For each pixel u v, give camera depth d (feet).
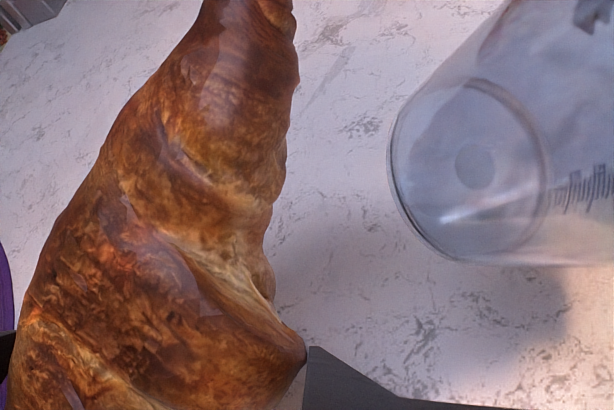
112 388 0.323
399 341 0.556
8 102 1.336
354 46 0.872
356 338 0.579
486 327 0.522
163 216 0.331
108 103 1.093
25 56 1.468
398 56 0.815
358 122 0.771
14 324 0.820
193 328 0.305
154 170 0.329
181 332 0.307
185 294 0.310
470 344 0.519
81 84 1.198
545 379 0.461
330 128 0.787
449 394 0.496
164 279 0.317
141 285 0.319
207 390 0.301
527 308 0.513
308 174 0.753
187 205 0.328
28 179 1.063
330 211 0.700
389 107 0.762
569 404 0.435
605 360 0.443
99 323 0.327
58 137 1.105
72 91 1.198
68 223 0.356
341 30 0.910
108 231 0.335
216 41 0.332
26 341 0.350
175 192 0.328
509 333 0.507
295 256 0.681
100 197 0.345
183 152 0.329
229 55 0.329
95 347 0.326
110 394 0.322
